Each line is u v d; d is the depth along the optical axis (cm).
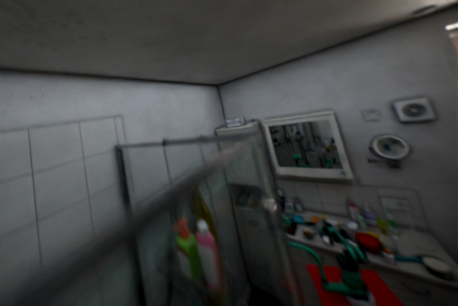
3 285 58.0
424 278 94.4
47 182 72.9
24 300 8.4
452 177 112.2
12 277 59.9
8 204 63.0
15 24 48.1
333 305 91.7
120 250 12.2
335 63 148.1
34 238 66.2
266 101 188.3
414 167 122.4
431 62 115.3
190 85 178.5
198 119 175.5
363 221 131.8
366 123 137.4
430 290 95.2
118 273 85.8
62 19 49.9
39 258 66.0
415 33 119.0
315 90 158.5
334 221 142.5
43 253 67.1
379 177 134.2
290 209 168.4
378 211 135.0
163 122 135.6
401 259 103.9
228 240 167.4
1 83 69.5
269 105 186.4
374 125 134.5
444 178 114.2
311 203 164.6
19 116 71.4
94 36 61.6
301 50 141.8
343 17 91.6
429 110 114.1
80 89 92.7
